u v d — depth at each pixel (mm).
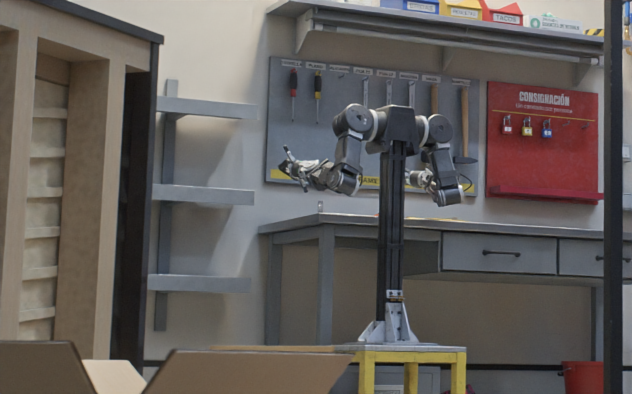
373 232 5047
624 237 5492
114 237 4024
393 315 4791
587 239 5498
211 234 5349
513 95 6012
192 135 5366
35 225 3953
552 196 5979
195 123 5378
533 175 6005
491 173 5913
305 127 5561
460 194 4934
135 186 4167
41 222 3976
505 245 5279
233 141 5437
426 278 5528
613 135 4175
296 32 5605
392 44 5803
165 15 5380
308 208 5541
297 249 5498
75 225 3998
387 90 5709
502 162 5944
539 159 6029
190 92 5385
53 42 3841
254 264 5411
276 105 5518
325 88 5621
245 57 5505
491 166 5918
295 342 5444
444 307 5753
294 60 5577
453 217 5488
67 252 3993
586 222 6115
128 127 4206
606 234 4145
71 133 4050
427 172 5148
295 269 5483
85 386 2362
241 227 5407
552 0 6186
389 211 4839
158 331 5209
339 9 5483
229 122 5440
